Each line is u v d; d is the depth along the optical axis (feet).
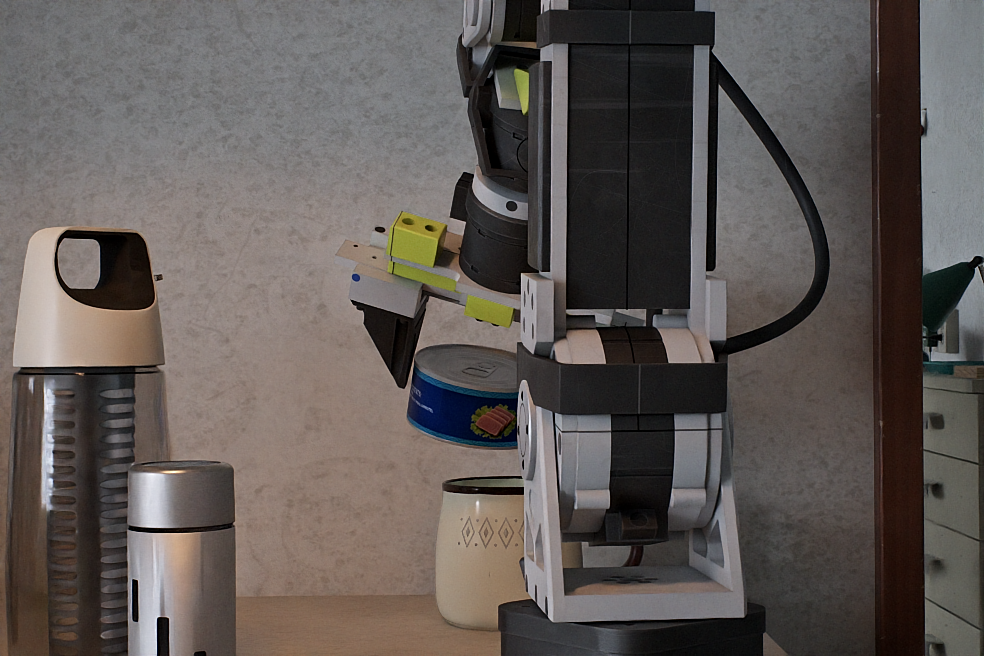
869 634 4.075
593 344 2.250
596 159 2.265
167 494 2.587
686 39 2.256
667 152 2.274
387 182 4.058
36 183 4.044
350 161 4.057
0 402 4.041
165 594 2.586
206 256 4.050
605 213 2.273
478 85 3.134
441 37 4.061
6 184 4.043
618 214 2.275
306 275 4.054
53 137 4.045
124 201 4.047
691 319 2.297
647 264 2.286
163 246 4.049
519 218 3.202
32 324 2.831
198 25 4.051
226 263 4.051
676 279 2.293
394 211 4.058
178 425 4.048
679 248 2.289
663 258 2.288
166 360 4.048
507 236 3.219
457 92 4.062
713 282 2.272
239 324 4.051
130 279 2.929
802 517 4.073
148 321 2.882
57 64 4.045
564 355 2.233
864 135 4.078
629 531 2.220
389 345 3.486
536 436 2.251
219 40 4.052
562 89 2.248
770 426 4.072
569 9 2.242
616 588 2.207
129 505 2.631
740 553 2.196
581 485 2.202
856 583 4.075
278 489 4.052
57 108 4.045
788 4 4.076
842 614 4.074
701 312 2.297
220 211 4.051
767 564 4.071
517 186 3.168
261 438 4.051
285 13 4.055
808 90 4.076
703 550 2.395
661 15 2.249
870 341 4.077
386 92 4.059
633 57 2.257
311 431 4.053
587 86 2.254
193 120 4.051
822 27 4.077
